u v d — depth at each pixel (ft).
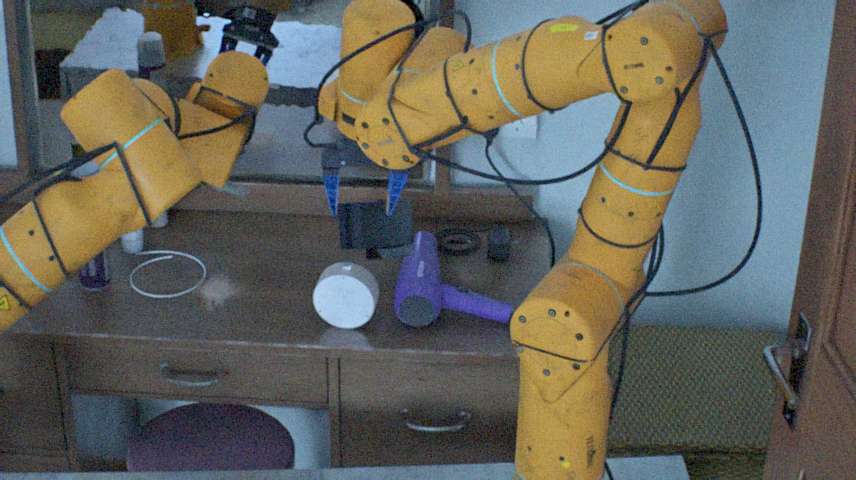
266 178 9.500
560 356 6.549
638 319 9.861
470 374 8.302
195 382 8.252
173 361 8.364
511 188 9.182
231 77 7.614
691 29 5.949
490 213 9.345
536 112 6.346
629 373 9.190
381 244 7.832
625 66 5.899
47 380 8.478
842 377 6.192
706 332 9.578
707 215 9.468
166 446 8.979
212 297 8.598
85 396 8.870
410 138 6.601
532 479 6.995
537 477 6.970
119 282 8.711
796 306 6.667
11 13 8.817
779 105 9.079
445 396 8.381
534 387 6.763
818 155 6.321
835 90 6.092
